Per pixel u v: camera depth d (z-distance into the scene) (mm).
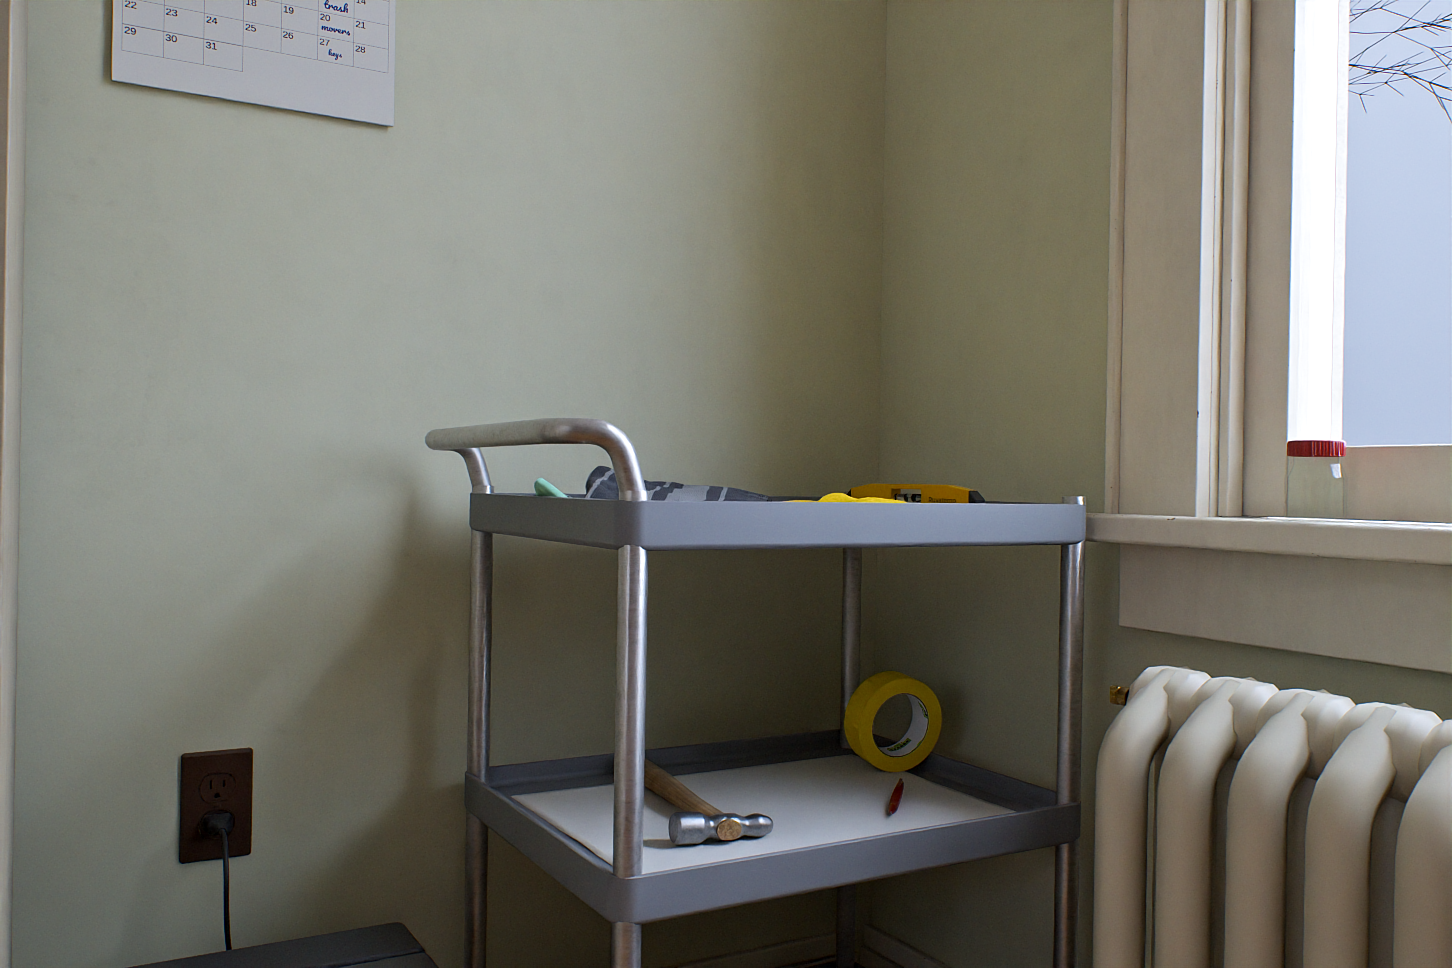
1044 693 1399
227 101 1248
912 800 1313
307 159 1289
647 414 1498
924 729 1450
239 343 1256
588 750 1462
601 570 1468
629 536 975
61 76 1172
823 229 1630
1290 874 921
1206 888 926
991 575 1480
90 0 1184
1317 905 824
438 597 1366
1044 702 1399
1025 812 1195
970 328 1520
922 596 1594
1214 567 1179
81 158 1181
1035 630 1413
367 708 1327
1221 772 976
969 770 1390
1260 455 1201
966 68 1534
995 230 1483
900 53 1653
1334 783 828
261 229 1266
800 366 1613
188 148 1230
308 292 1291
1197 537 1147
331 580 1306
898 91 1655
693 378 1531
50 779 1173
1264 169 1202
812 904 1632
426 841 1362
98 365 1190
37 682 1166
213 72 1234
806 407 1619
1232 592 1160
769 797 1313
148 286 1212
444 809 1372
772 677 1595
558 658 1441
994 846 1174
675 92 1514
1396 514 1080
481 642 1312
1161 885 941
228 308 1251
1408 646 1011
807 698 1624
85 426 1185
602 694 1471
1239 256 1207
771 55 1585
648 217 1496
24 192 1092
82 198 1182
